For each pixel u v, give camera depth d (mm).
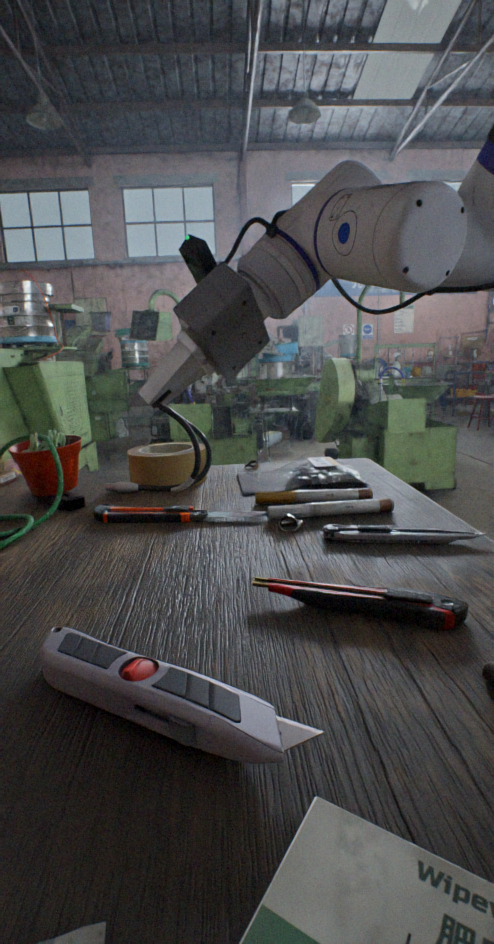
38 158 8383
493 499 3285
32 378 3432
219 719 193
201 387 3532
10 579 377
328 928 106
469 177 495
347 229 472
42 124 5730
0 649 282
